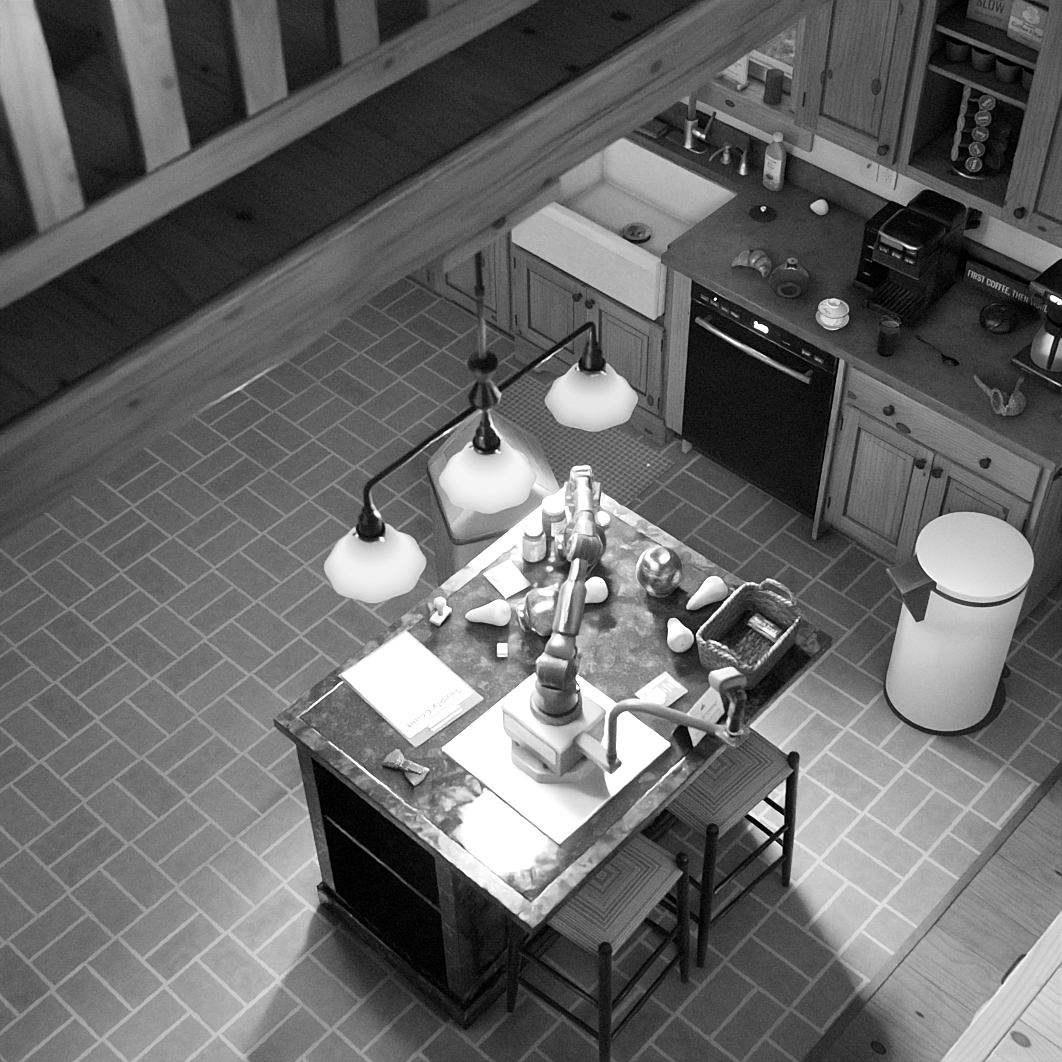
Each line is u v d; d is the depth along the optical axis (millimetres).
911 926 5019
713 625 4497
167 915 5080
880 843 5215
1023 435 5126
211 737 5526
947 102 5265
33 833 5284
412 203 3109
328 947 4999
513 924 4484
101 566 6045
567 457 6380
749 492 6249
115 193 2616
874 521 5793
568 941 5001
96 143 3104
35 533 6160
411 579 3716
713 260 5726
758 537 6095
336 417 6557
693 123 6098
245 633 5824
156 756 5477
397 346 6837
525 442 5405
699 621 4626
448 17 2984
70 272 2846
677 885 4515
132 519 6201
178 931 5043
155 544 6114
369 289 3142
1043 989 4051
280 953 4988
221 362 2936
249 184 3010
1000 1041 3968
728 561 6018
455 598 4696
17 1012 4872
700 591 4643
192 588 5968
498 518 5242
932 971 4918
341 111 2900
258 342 2980
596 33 3337
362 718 4419
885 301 5502
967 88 5020
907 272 5339
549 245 6133
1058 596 5885
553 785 4254
